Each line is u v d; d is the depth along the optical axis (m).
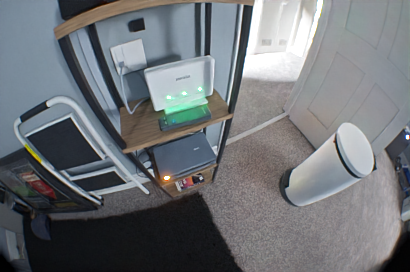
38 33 0.151
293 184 0.695
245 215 0.699
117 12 0.123
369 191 0.509
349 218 0.445
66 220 0.512
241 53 0.247
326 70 0.738
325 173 0.450
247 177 0.888
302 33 2.225
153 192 0.813
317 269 0.256
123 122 0.347
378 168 0.617
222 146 0.491
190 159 0.561
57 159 0.369
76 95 0.322
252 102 1.428
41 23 0.143
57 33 0.096
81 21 0.106
